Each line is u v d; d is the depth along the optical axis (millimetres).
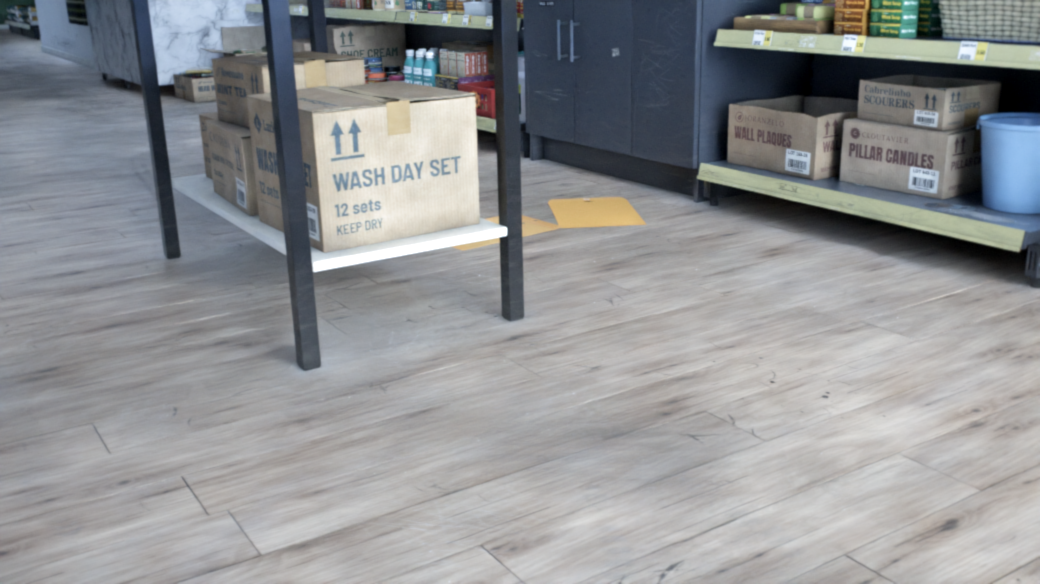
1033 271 2185
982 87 2462
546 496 1409
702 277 2347
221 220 3008
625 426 1612
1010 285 2232
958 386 1724
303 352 1855
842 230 2712
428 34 5109
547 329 2045
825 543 1278
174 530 1349
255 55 2350
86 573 1258
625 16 3146
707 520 1337
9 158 4125
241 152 2141
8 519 1388
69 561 1285
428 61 4331
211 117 2488
